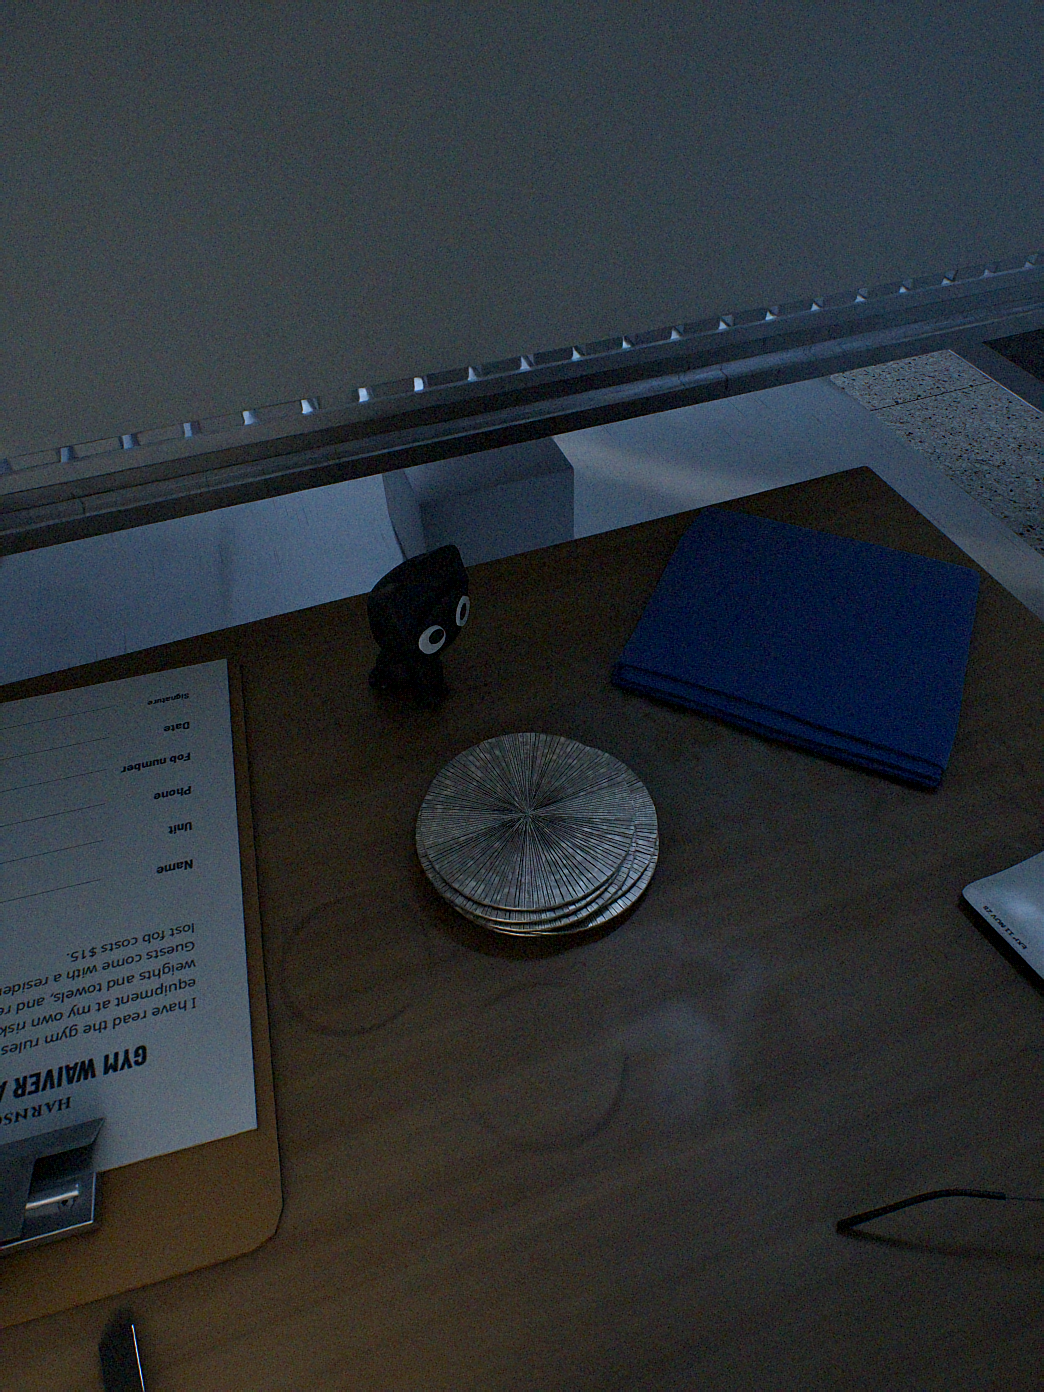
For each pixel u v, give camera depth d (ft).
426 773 1.596
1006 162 2.012
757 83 1.721
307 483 2.036
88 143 1.443
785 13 1.654
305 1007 1.312
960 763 1.574
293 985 1.336
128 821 1.523
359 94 1.520
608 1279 1.074
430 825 1.432
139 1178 1.155
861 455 5.215
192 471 1.927
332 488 5.158
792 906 1.398
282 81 1.472
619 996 1.309
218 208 1.565
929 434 6.744
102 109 1.420
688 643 1.737
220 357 1.735
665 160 1.762
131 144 1.463
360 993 1.324
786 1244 1.092
